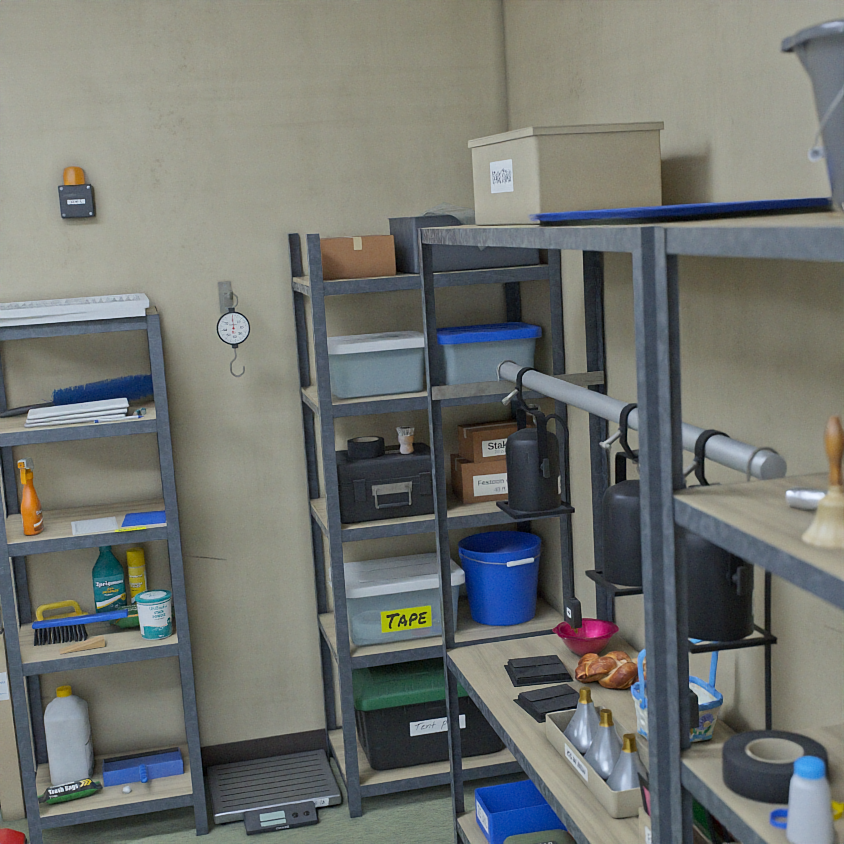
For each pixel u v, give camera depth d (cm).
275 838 375.1
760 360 259.5
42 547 356.4
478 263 375.2
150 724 414.5
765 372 257.9
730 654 286.8
